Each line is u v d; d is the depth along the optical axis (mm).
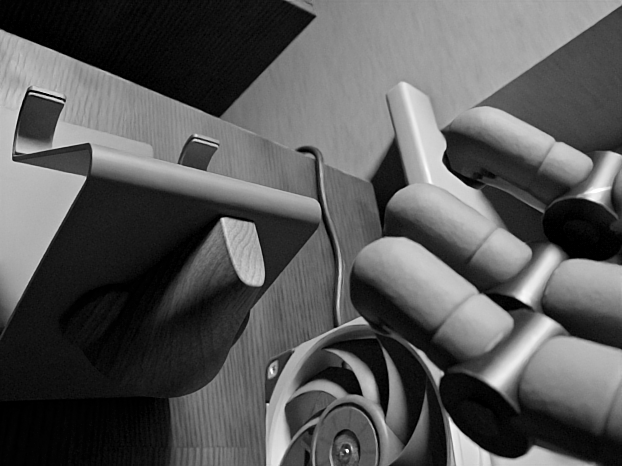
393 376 233
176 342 163
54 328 173
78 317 164
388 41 540
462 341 68
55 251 145
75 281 158
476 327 68
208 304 155
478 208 446
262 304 323
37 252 238
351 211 427
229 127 372
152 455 239
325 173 411
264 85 717
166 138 328
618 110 464
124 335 165
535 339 67
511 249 84
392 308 73
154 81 453
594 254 88
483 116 92
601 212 82
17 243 234
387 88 526
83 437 222
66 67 299
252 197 164
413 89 463
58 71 294
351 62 580
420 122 442
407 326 72
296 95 650
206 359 174
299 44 672
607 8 363
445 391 70
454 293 71
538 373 61
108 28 390
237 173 357
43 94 194
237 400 282
